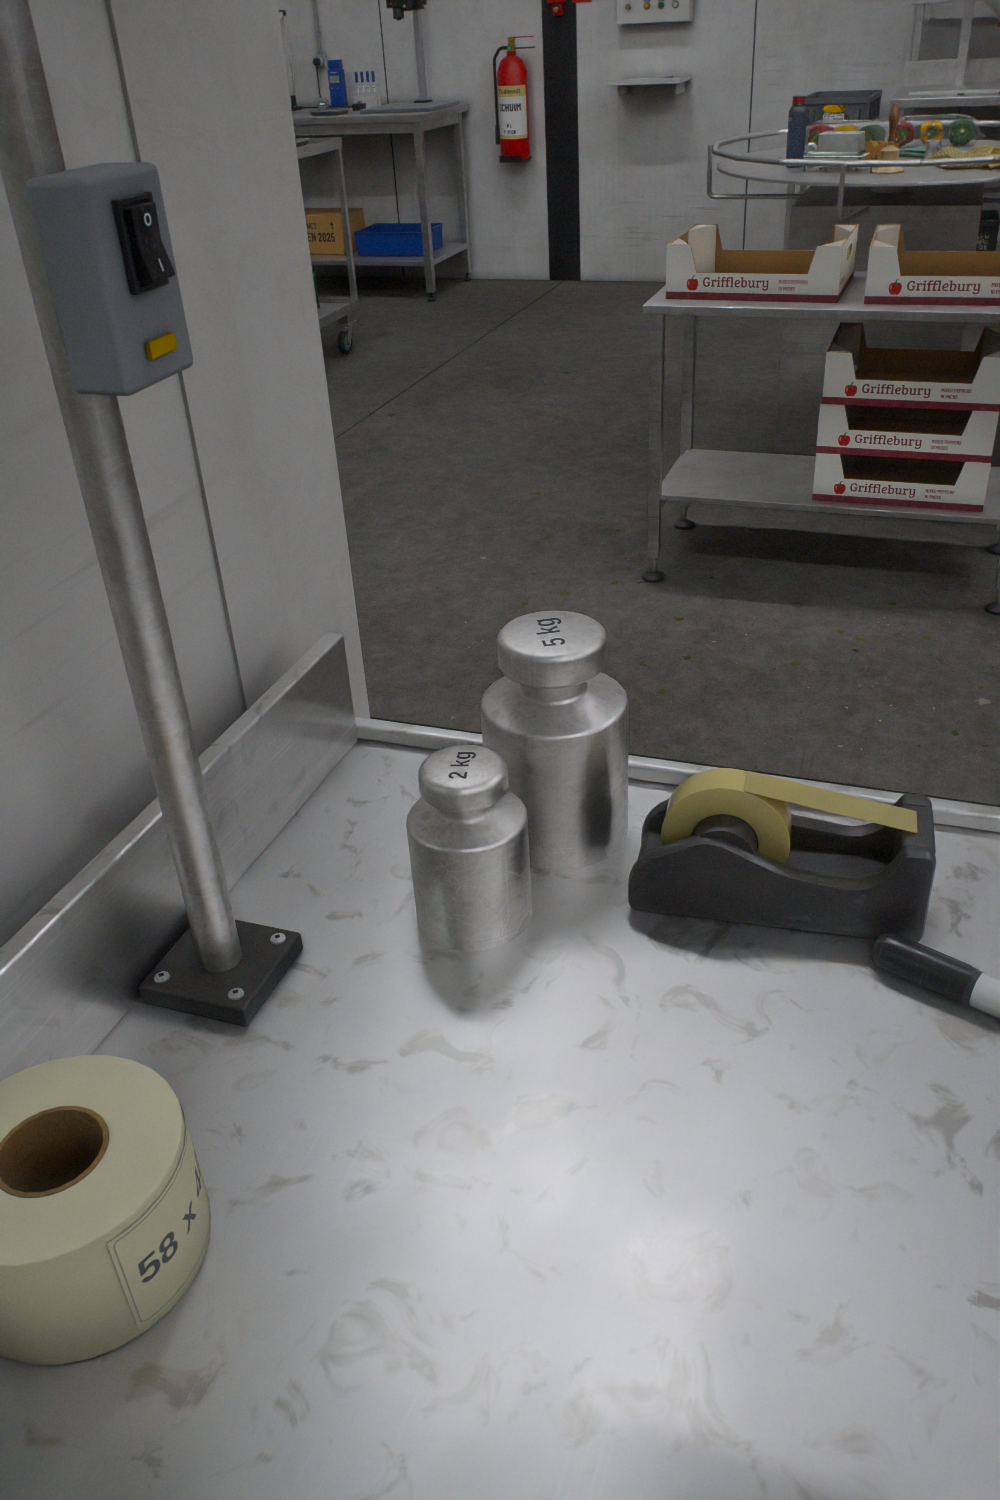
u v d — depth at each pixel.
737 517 3.510
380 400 4.756
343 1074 0.546
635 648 2.837
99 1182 0.428
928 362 2.982
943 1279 0.445
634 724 2.541
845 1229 0.465
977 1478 0.385
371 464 4.089
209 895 0.566
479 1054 0.552
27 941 0.512
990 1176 0.482
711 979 0.586
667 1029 0.559
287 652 0.788
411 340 5.593
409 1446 0.403
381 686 2.740
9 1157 0.448
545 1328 0.436
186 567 0.670
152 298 0.420
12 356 0.524
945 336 3.346
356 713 0.906
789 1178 0.486
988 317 2.558
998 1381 0.412
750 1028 0.557
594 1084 0.533
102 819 0.630
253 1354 0.433
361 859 0.683
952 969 0.559
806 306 2.693
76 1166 0.474
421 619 3.030
